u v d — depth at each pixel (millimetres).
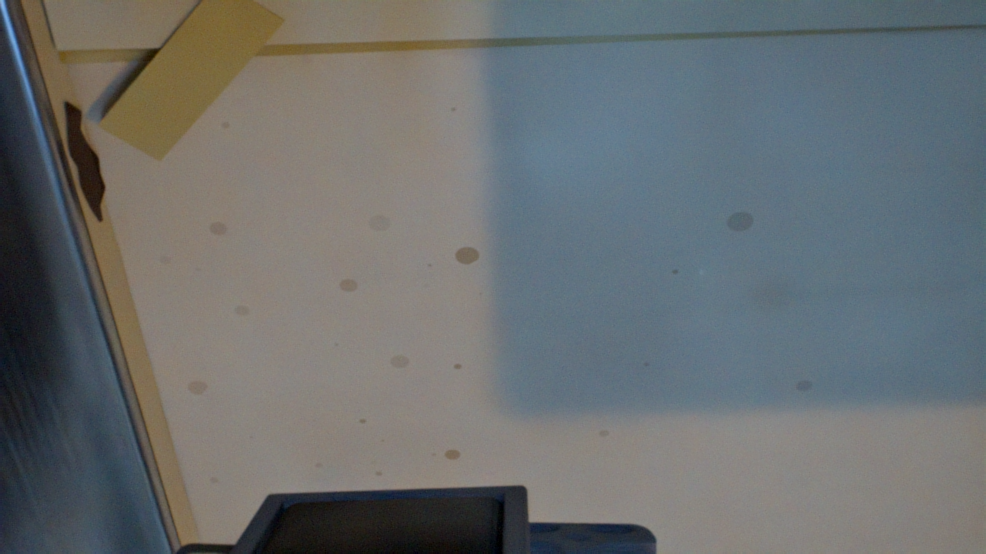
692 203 396
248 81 368
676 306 422
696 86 371
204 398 446
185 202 394
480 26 354
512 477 472
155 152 378
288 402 447
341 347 432
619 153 385
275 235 402
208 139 380
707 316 425
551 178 390
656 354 435
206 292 416
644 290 418
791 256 410
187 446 460
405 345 431
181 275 412
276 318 424
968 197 396
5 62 348
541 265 411
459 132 380
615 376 441
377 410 450
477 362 436
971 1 351
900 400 450
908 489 478
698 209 398
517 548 155
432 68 366
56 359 415
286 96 371
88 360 415
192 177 389
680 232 403
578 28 355
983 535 495
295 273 412
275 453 463
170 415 451
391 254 408
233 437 458
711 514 486
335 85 369
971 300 422
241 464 466
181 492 472
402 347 432
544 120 377
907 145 384
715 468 470
